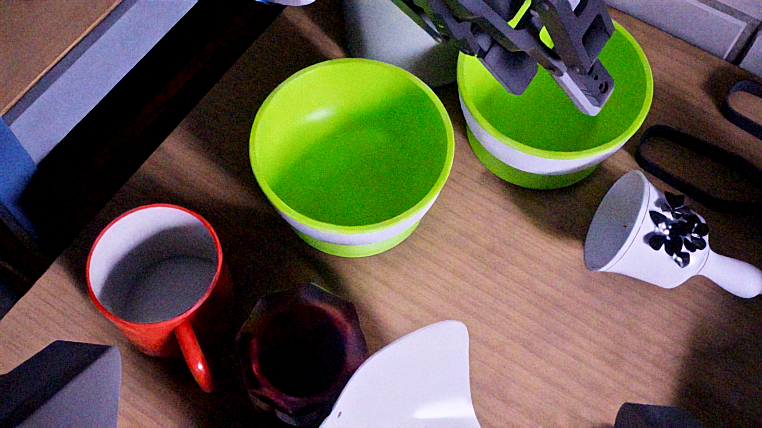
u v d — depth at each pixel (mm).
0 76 546
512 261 586
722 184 617
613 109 614
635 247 523
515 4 355
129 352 552
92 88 584
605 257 574
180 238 554
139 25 595
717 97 653
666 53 673
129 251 542
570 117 619
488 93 627
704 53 674
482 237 594
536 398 540
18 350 552
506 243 592
